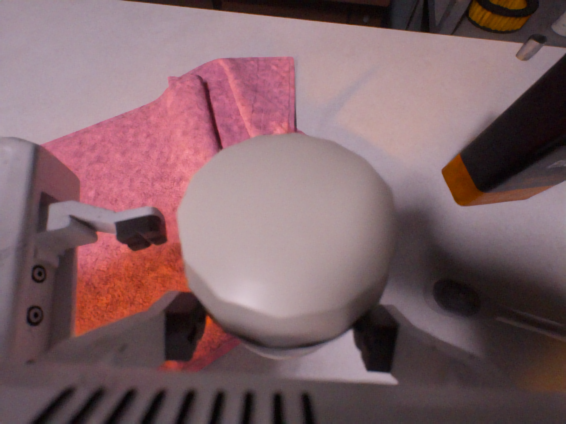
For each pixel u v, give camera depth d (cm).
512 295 26.3
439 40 45.0
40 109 39.3
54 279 11.0
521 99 21.6
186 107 35.9
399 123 36.7
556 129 19.2
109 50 45.5
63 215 10.3
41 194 10.8
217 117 37.3
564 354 23.9
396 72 41.5
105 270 27.7
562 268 27.4
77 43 46.5
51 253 10.7
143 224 10.7
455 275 27.2
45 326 9.9
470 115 37.2
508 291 26.4
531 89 20.7
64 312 10.5
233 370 23.8
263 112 36.1
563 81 18.4
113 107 39.2
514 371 23.4
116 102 39.7
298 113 38.0
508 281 26.9
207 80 40.9
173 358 7.6
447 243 28.8
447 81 40.4
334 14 63.9
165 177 32.9
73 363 5.0
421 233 29.4
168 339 7.5
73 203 10.7
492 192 27.2
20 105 39.8
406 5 96.2
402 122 36.8
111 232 11.9
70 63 44.1
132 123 37.1
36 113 38.9
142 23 49.0
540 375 23.2
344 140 35.6
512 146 22.8
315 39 45.8
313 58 43.5
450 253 28.3
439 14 70.2
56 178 11.8
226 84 40.4
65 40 47.0
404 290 26.7
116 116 37.8
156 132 36.3
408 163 33.7
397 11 98.6
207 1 67.5
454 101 38.4
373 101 38.8
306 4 63.2
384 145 35.0
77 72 43.0
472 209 30.6
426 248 28.6
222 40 46.2
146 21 49.2
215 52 44.7
